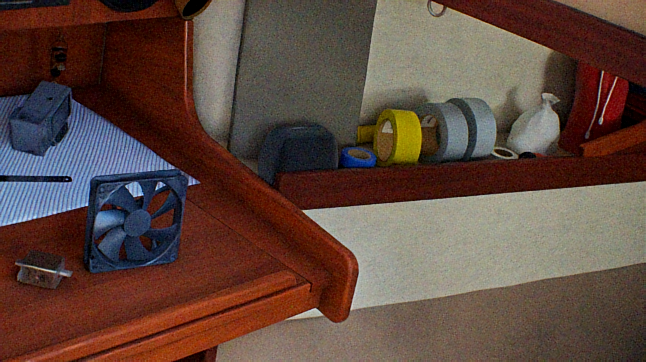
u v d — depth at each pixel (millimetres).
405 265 1750
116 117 1875
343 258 1445
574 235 1984
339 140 1769
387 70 1909
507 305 1865
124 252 1410
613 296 2032
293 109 1731
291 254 1506
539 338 1909
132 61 1900
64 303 1256
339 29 1717
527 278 1909
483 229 1851
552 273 1946
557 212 1960
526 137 2024
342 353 1661
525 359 1887
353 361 1672
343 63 1734
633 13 1014
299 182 1604
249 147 1727
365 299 1701
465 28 1963
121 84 1948
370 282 1708
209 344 1340
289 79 1715
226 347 1545
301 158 1616
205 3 1654
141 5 1663
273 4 1673
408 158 1764
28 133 1605
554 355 1929
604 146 1979
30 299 1248
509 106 2128
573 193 1987
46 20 1545
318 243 1489
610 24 1024
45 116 1610
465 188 1813
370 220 1713
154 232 1376
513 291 1878
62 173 1601
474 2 1138
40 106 1627
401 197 1738
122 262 1373
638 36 1001
